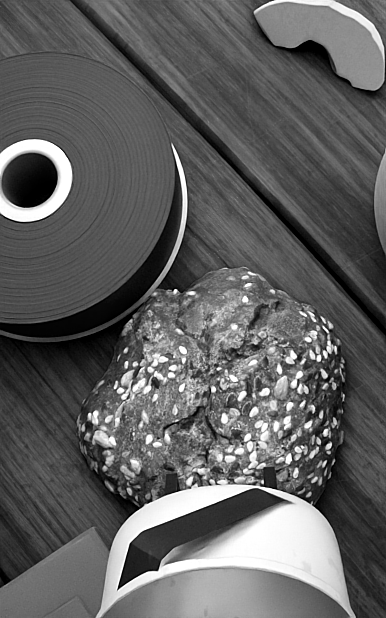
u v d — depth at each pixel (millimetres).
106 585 241
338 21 364
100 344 373
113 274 337
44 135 350
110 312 360
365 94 383
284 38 384
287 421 324
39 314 337
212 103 388
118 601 208
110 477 342
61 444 367
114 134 347
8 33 405
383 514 350
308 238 375
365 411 358
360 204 374
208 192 381
